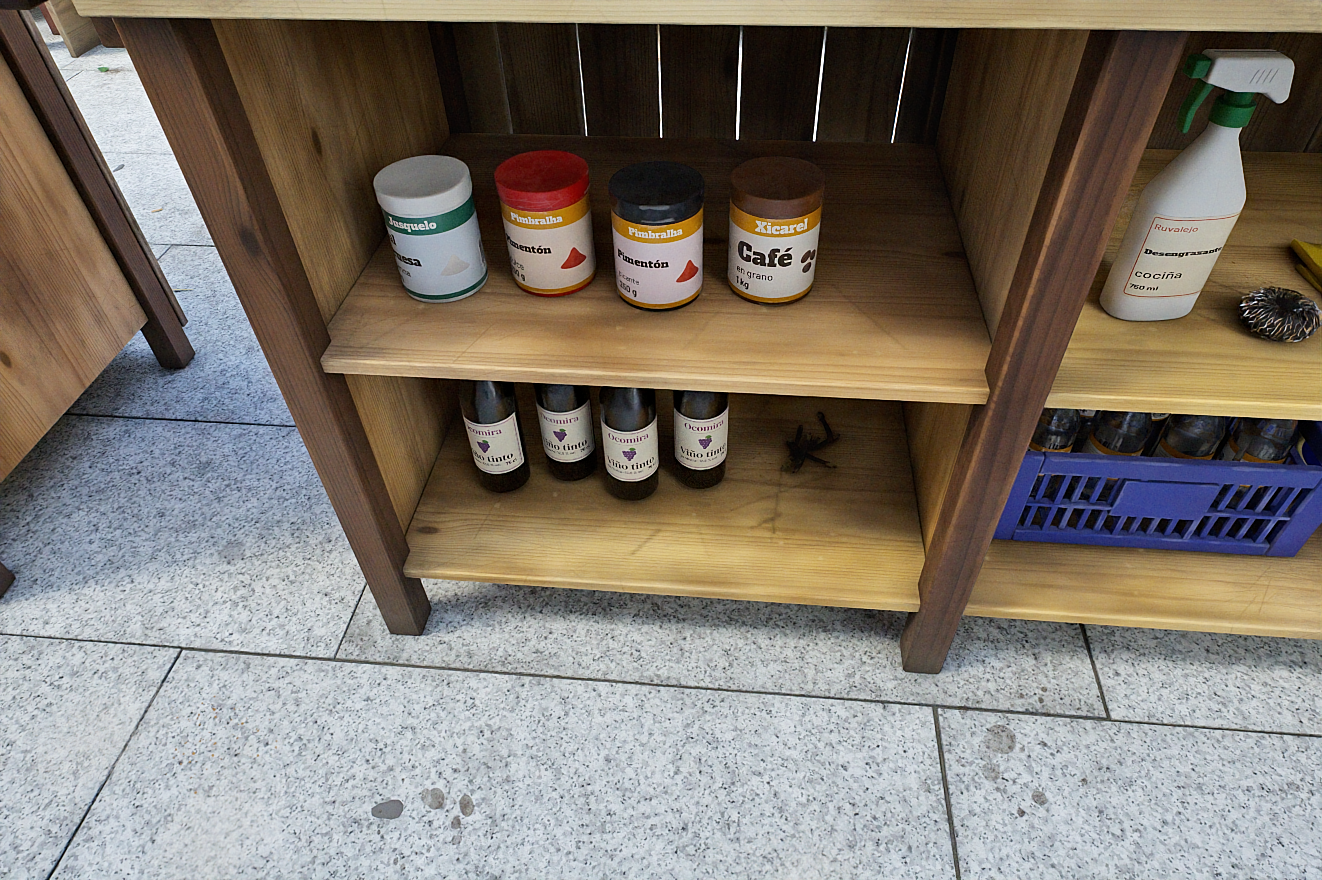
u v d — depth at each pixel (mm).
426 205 858
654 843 998
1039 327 743
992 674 1149
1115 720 1103
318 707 1133
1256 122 1189
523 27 1194
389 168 902
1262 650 1168
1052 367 772
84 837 1016
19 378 1302
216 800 1045
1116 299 887
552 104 1268
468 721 1114
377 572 1106
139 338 1739
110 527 1370
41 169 1322
